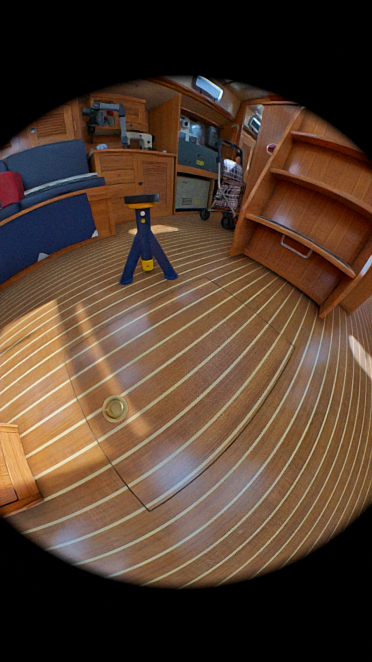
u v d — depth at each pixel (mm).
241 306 462
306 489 138
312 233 413
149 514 135
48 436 192
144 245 433
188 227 1035
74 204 526
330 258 318
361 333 456
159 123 570
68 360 308
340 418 229
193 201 1450
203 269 588
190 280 528
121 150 561
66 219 559
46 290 477
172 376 311
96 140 554
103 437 219
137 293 468
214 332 390
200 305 449
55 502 106
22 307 412
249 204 447
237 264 655
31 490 95
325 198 287
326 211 315
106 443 213
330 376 312
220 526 119
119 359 325
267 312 456
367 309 669
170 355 341
